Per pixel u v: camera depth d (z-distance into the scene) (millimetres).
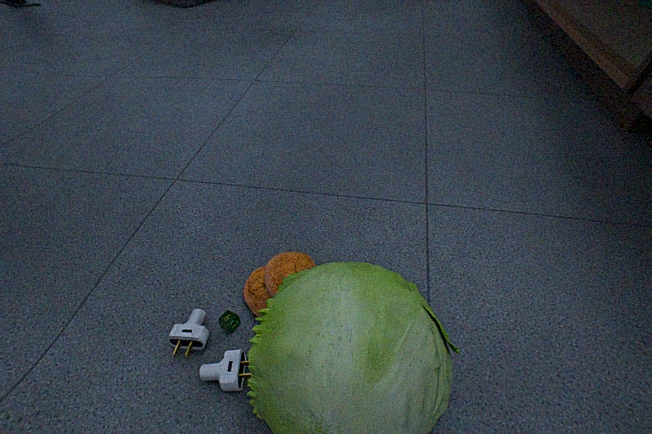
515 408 330
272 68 926
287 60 964
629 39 746
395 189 565
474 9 1327
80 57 1048
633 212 517
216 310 414
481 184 569
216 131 703
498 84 836
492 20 1221
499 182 572
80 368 365
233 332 393
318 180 586
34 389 351
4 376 362
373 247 478
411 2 1401
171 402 341
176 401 342
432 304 414
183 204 549
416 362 230
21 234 509
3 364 371
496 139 663
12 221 530
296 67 928
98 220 527
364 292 245
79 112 785
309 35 1114
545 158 618
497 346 376
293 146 660
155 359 372
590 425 318
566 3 984
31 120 763
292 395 224
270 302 268
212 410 336
